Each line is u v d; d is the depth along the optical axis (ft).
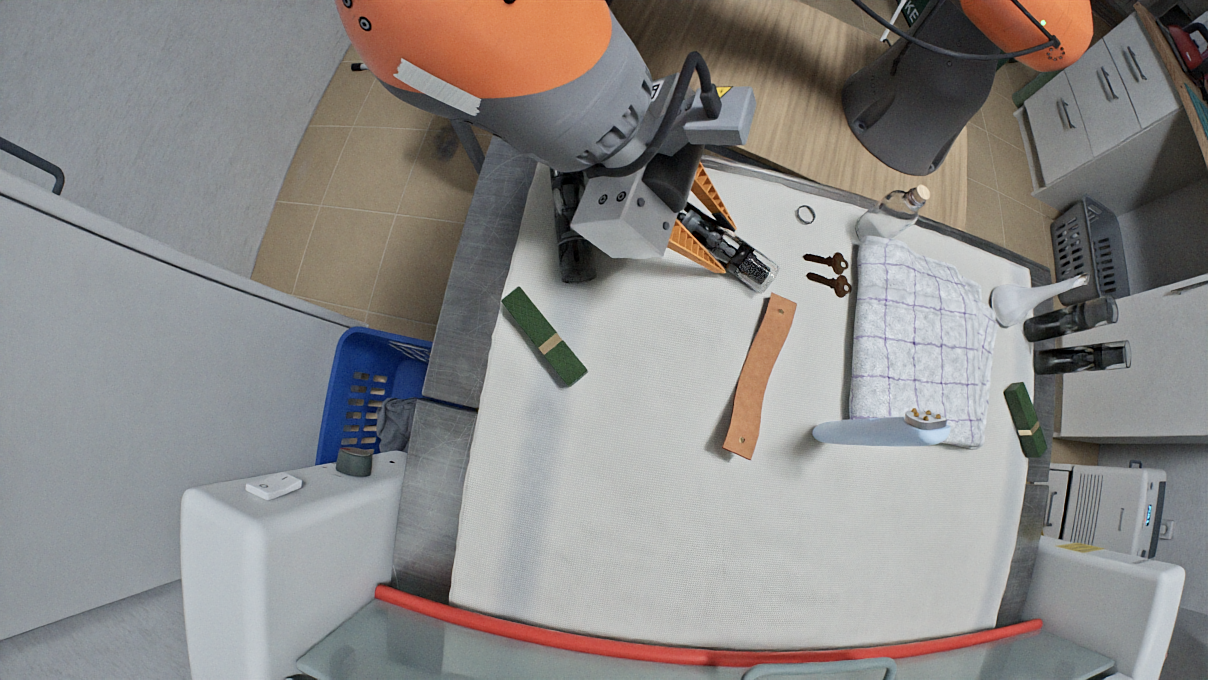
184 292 1.682
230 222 3.540
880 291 1.256
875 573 1.203
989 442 1.289
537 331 1.218
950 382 1.226
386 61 0.562
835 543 1.220
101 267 1.107
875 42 2.304
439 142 4.361
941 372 1.232
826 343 1.325
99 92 1.557
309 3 3.566
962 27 1.373
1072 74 3.505
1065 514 3.468
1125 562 0.795
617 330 1.307
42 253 0.775
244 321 2.216
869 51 2.282
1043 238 4.562
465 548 1.178
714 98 0.702
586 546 1.197
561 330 1.301
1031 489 1.268
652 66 2.157
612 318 1.314
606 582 1.181
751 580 1.193
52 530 0.788
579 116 0.727
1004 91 5.032
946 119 1.712
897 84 1.773
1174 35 1.856
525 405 1.258
